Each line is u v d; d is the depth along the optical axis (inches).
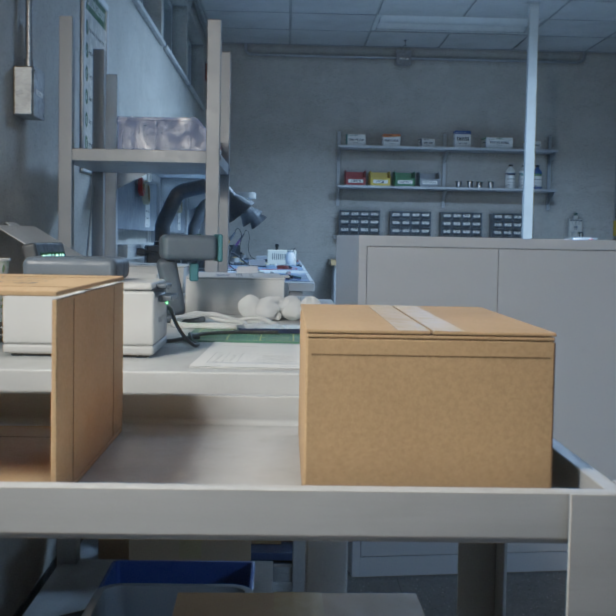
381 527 27.96
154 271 107.28
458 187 342.83
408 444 30.44
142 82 193.10
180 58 274.62
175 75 248.94
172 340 61.75
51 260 53.66
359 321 33.35
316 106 350.15
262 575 105.45
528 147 281.91
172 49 274.42
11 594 105.34
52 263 53.61
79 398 33.19
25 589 111.09
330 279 353.70
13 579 106.03
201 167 118.21
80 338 33.18
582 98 352.61
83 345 33.70
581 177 354.17
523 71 351.50
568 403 136.38
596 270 135.86
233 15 304.46
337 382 30.27
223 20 311.72
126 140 112.91
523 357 30.38
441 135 351.95
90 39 140.64
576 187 354.32
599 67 352.17
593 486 29.69
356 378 30.28
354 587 129.37
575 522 27.94
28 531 27.68
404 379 30.32
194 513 27.79
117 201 151.47
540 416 30.50
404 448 30.44
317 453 30.37
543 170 353.65
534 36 280.21
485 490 28.10
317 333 30.29
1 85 98.44
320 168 351.40
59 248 70.89
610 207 355.06
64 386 30.89
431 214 353.41
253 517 27.84
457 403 30.41
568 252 135.13
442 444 30.47
